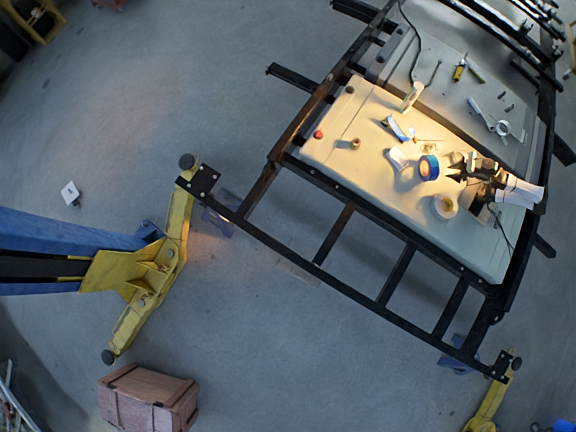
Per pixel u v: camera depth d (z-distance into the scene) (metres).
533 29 2.250
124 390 1.195
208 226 1.776
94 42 2.159
